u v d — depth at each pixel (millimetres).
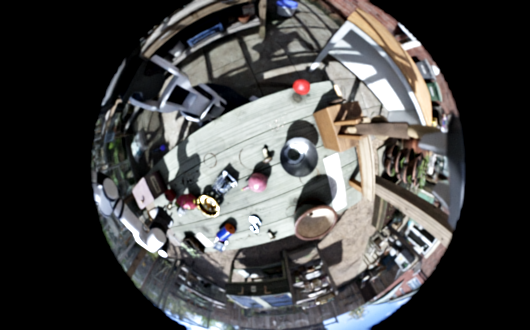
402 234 2605
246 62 943
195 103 417
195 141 413
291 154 466
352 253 1980
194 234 527
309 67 1015
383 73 584
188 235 528
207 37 548
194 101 398
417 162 699
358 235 1777
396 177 1253
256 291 935
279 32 830
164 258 1538
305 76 1044
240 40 827
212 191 472
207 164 442
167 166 419
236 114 409
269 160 432
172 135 1038
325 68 1025
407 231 2580
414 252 535
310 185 506
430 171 1312
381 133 167
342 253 1878
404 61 221
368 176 356
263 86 1042
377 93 921
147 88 131
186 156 422
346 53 675
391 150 1136
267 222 534
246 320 1889
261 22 545
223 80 972
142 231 177
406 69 242
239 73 974
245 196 490
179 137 1060
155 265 1094
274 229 549
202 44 596
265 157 441
